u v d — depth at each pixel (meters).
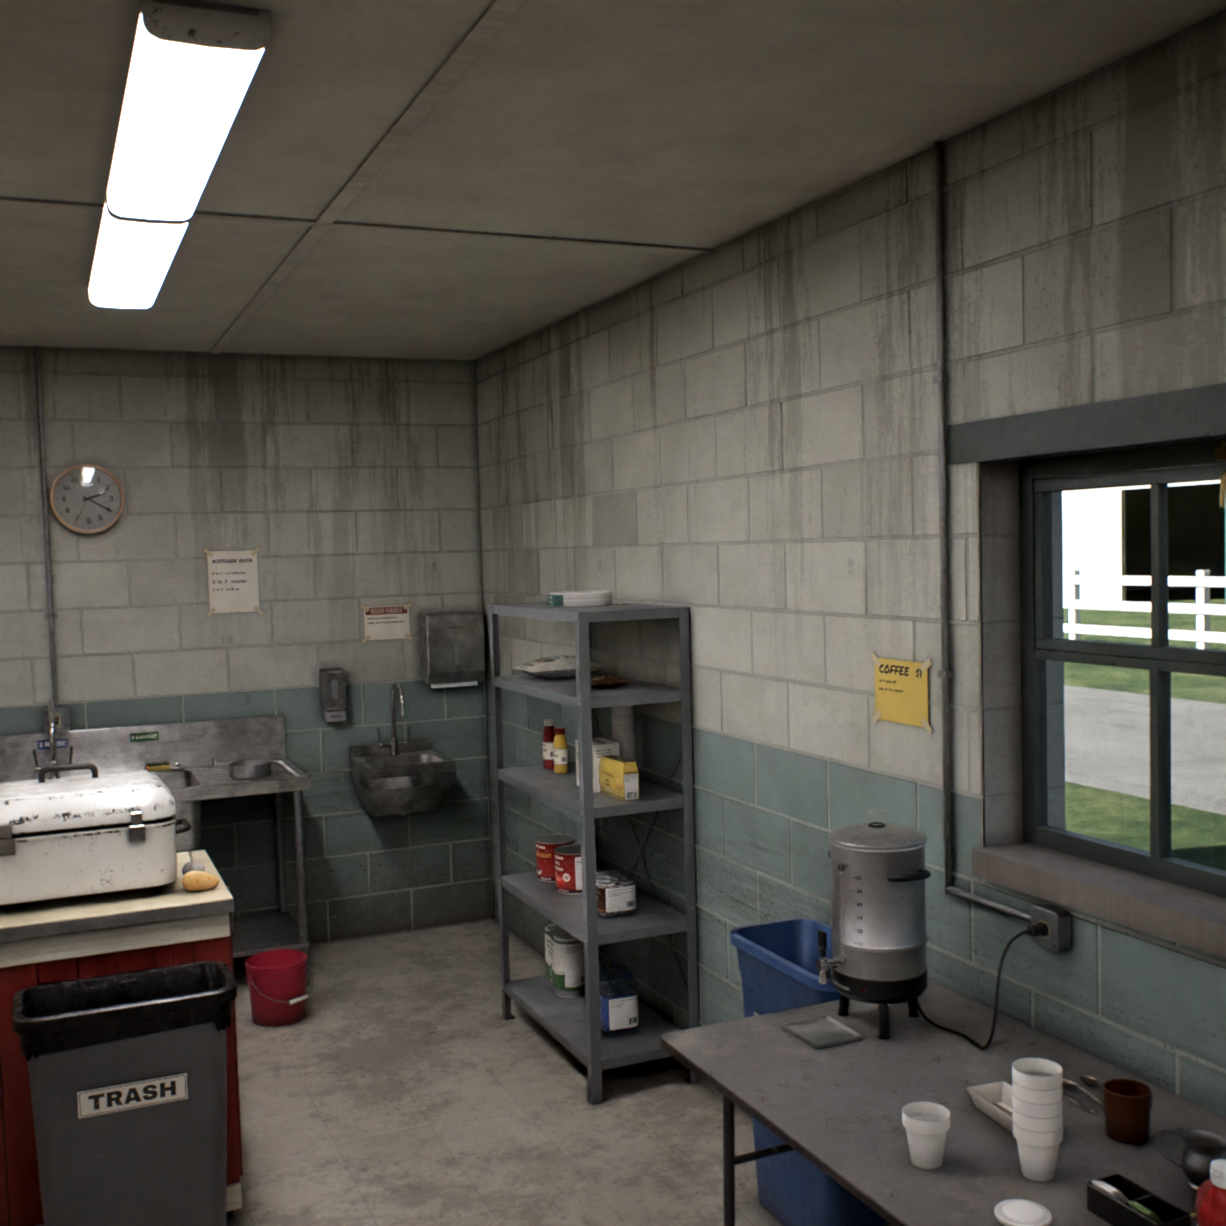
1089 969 2.758
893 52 2.492
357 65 2.481
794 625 3.773
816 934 3.665
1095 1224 2.058
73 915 3.400
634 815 4.871
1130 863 2.797
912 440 3.228
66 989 3.320
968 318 3.013
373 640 6.218
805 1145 2.356
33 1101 3.110
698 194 3.459
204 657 5.910
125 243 3.540
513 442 5.897
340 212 3.513
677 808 4.386
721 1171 3.817
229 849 5.989
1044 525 3.000
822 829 3.692
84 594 5.700
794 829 3.825
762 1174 3.578
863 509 3.431
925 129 2.965
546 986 5.057
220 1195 3.287
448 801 6.397
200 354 5.853
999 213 2.901
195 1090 3.234
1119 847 2.835
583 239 3.925
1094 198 2.646
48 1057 3.087
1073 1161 2.267
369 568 6.195
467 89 2.626
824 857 3.684
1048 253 2.768
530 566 5.772
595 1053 4.297
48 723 5.623
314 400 6.060
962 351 3.038
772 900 3.964
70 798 3.490
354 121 2.801
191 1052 3.223
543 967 5.729
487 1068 4.626
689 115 2.823
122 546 5.754
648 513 4.637
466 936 6.223
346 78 2.547
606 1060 4.318
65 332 5.257
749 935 3.643
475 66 2.503
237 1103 3.611
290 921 5.880
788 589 3.793
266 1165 3.935
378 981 5.603
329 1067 4.675
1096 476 2.835
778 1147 2.894
